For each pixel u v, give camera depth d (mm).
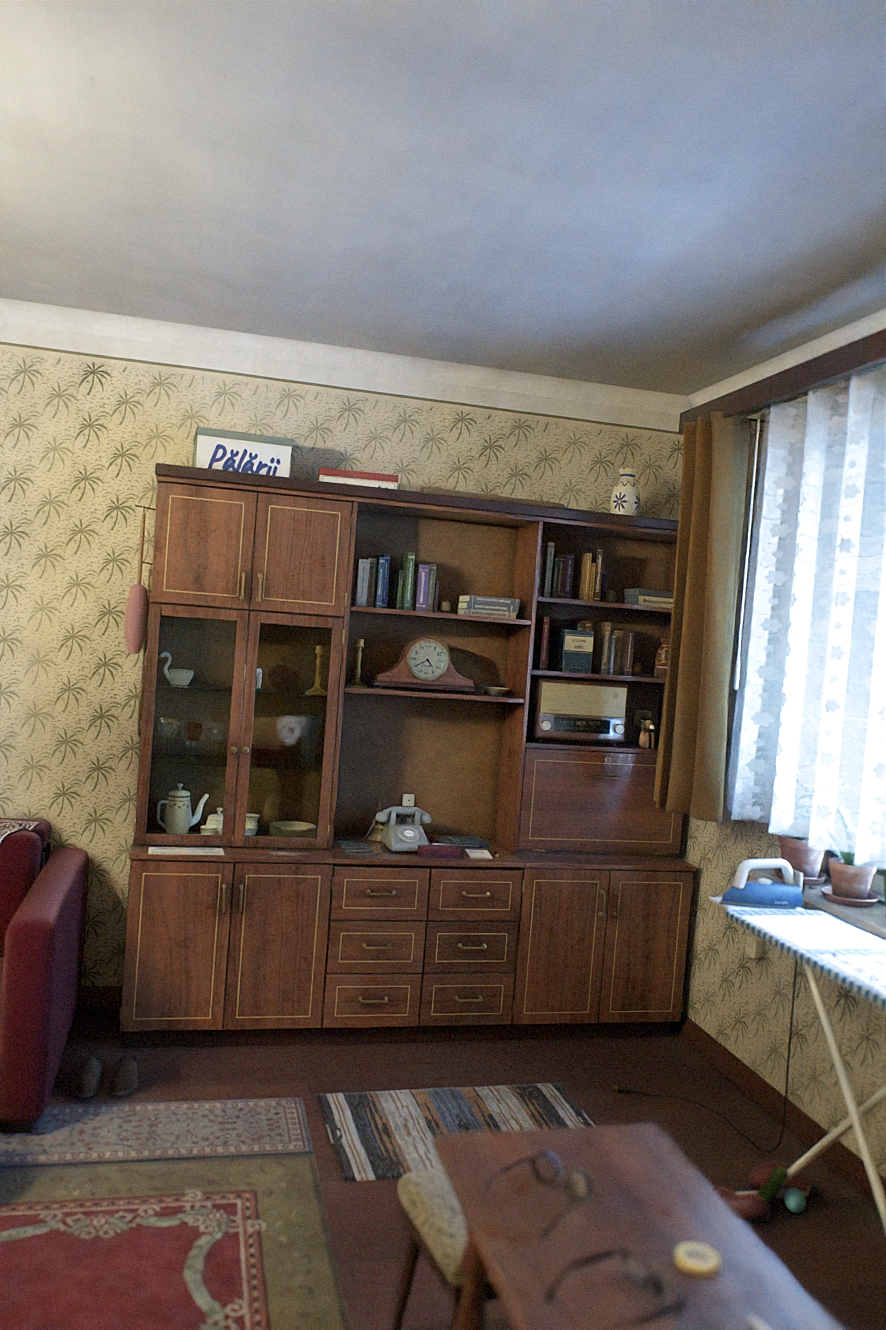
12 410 3944
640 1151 1924
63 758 4051
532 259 3045
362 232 2937
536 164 2434
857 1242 2886
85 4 1927
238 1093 3498
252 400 4156
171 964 3758
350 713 4298
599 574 4344
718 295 3228
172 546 3812
